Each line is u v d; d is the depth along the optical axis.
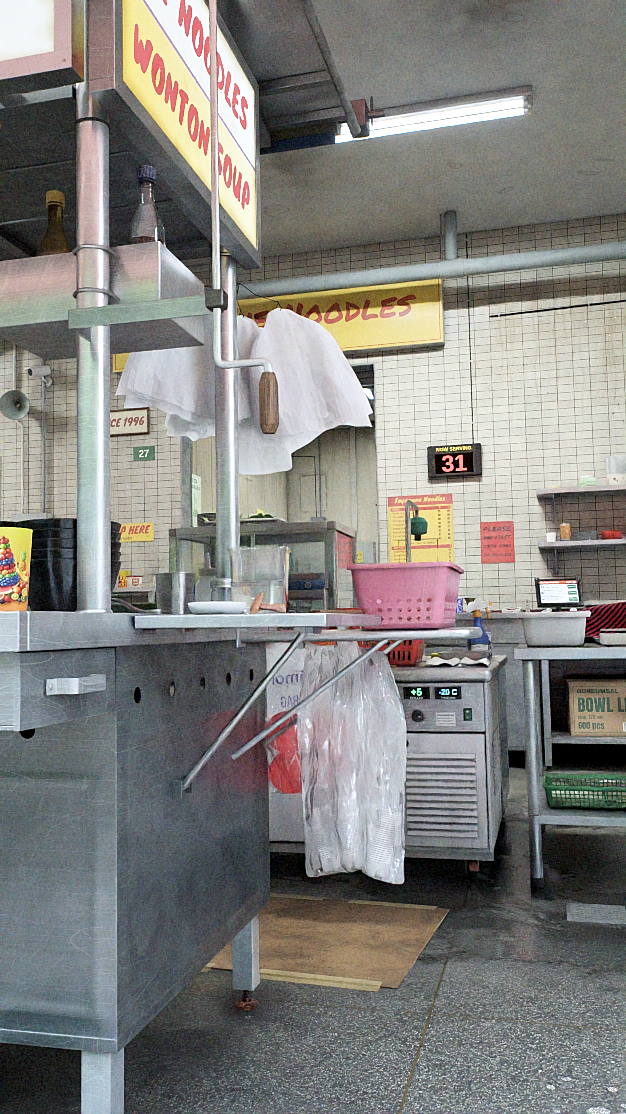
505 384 6.007
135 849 1.449
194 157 1.790
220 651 1.851
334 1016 1.993
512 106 4.508
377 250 6.280
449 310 6.130
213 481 8.189
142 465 6.596
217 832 1.793
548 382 5.941
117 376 6.692
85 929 1.389
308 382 2.266
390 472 6.153
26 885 1.419
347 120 2.453
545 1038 1.870
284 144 2.510
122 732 1.418
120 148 1.737
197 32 1.834
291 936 2.500
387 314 6.139
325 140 2.482
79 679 1.219
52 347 1.710
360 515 10.277
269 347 2.250
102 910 1.384
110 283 1.545
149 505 6.562
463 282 6.120
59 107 1.562
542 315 5.979
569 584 5.706
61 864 1.408
